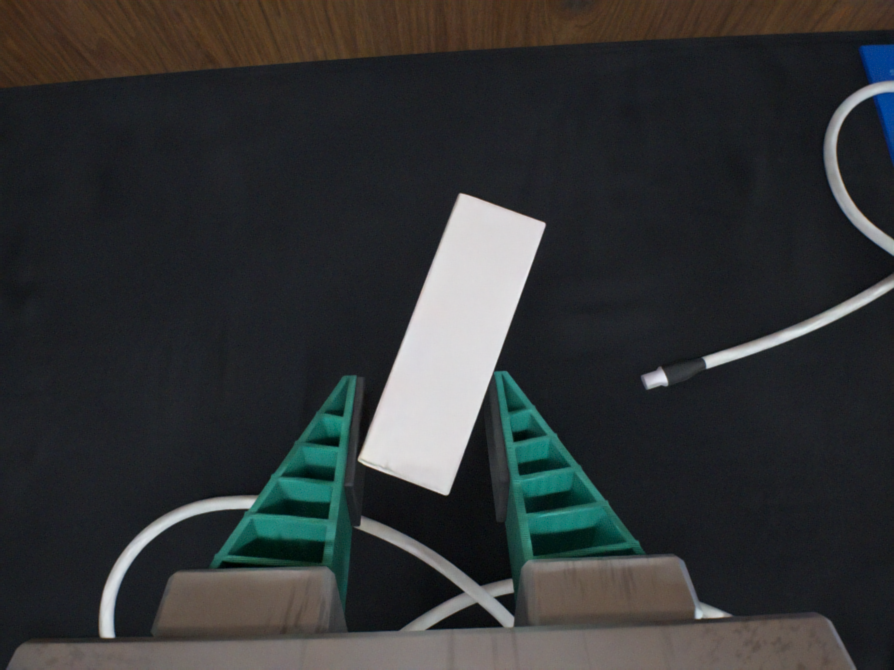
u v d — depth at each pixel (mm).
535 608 91
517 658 74
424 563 284
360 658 74
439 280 124
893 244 307
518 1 322
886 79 342
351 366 309
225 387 308
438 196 332
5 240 333
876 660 268
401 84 351
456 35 344
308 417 303
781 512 286
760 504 287
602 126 341
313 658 74
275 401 306
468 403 121
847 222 323
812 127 338
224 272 324
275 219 331
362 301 318
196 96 353
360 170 338
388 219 330
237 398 307
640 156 336
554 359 308
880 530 282
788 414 298
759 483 290
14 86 359
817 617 77
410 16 328
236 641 76
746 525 285
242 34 333
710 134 338
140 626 280
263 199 335
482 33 344
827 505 286
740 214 325
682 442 296
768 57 350
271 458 299
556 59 353
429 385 121
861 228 315
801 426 296
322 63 357
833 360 304
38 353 316
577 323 312
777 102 342
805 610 275
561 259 321
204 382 309
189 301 321
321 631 89
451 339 122
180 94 354
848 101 334
